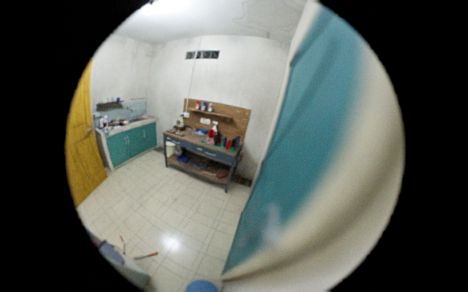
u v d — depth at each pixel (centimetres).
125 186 146.2
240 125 216.2
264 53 156.0
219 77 192.1
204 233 127.4
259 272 26.1
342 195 10.2
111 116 163.1
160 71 211.3
